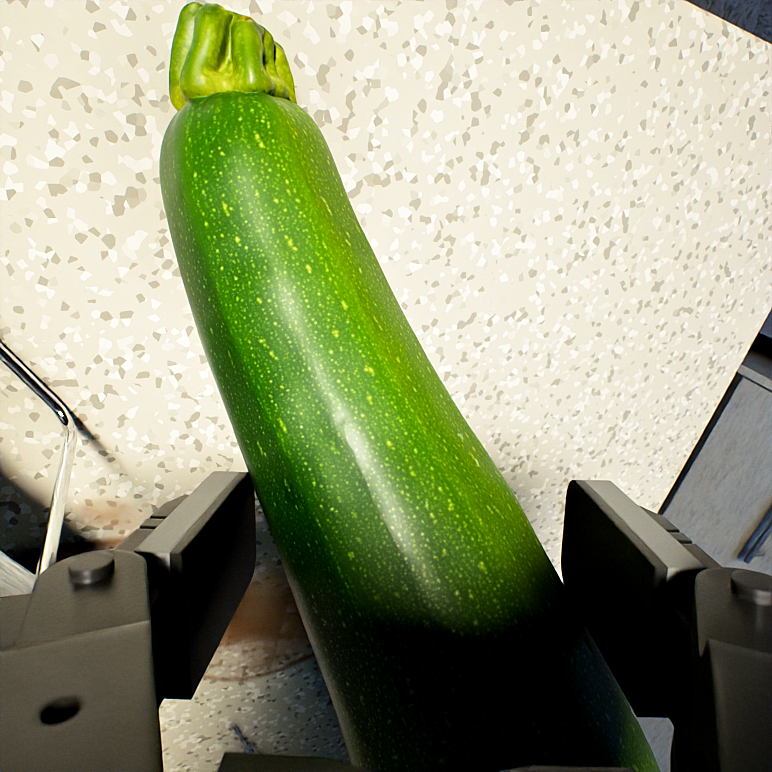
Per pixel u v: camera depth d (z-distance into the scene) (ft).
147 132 0.393
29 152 0.374
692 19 0.490
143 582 0.206
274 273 0.295
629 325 0.648
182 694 0.248
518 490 0.723
